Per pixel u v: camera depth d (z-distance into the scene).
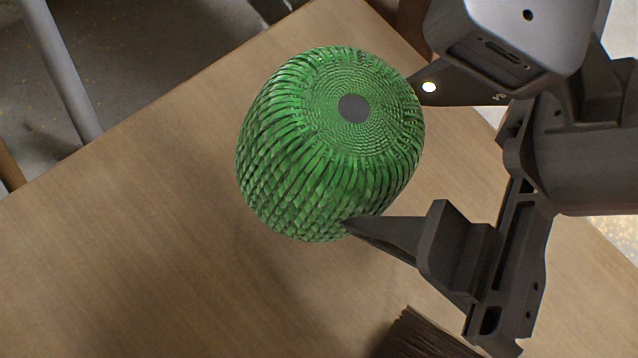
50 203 0.593
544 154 0.389
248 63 0.635
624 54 1.595
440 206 0.393
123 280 0.572
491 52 0.343
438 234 0.388
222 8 1.636
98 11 1.635
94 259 0.578
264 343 0.556
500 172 0.601
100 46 1.605
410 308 0.546
